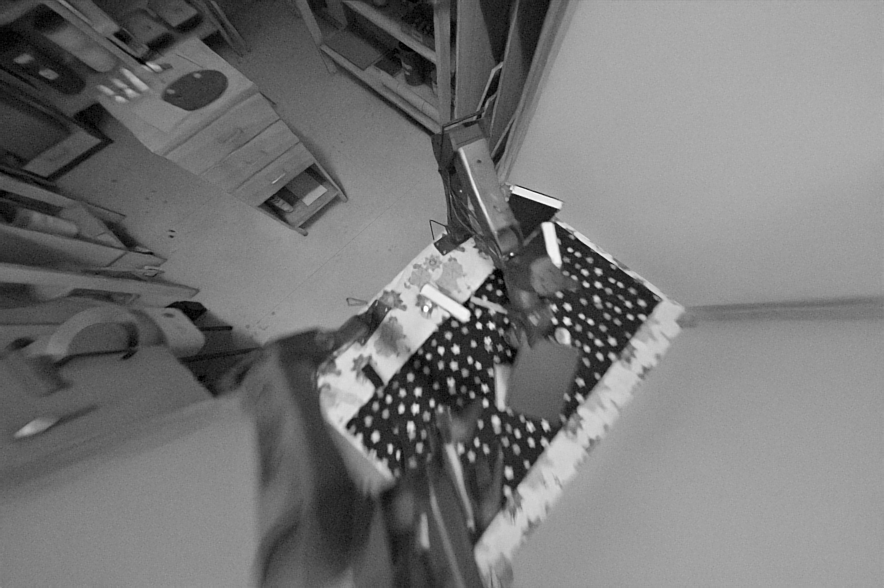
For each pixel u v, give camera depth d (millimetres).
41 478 238
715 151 380
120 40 848
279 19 1938
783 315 496
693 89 342
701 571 340
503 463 620
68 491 261
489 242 376
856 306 400
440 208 1596
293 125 1723
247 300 1453
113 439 298
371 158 1672
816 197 347
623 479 514
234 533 325
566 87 450
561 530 537
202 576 276
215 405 430
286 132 993
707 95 338
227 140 845
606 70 390
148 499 296
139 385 664
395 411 643
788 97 294
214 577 281
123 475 299
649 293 719
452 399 651
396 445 626
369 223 1568
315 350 282
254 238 1538
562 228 761
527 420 642
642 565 392
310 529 142
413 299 709
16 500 231
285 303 1452
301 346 262
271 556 147
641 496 465
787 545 302
